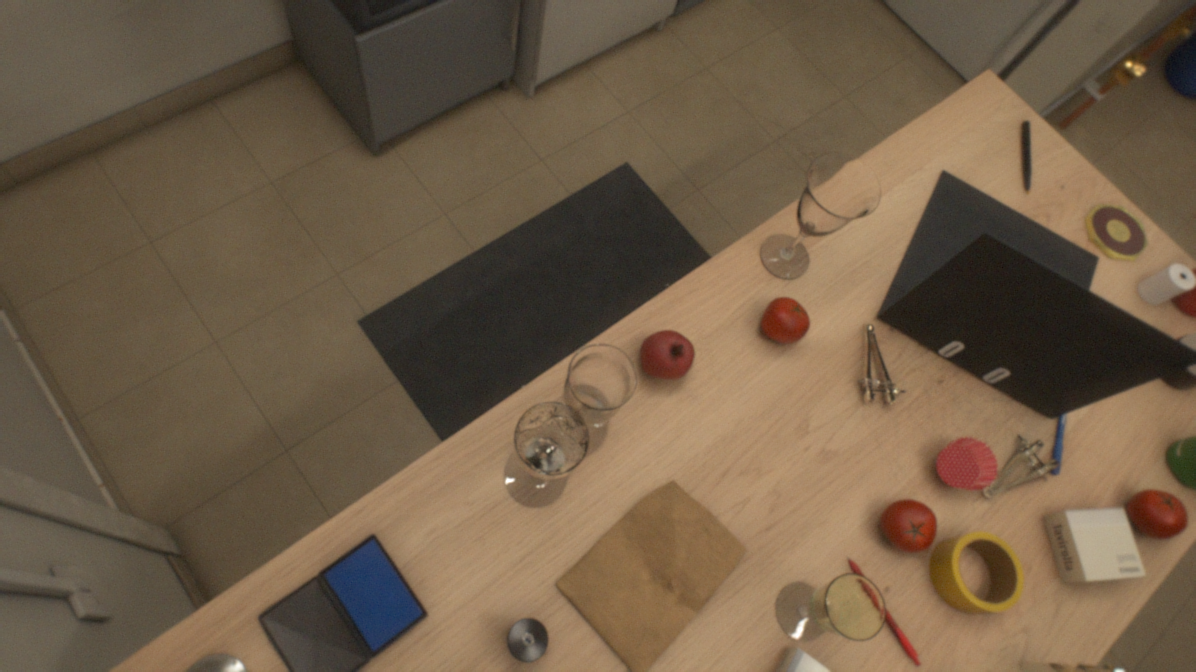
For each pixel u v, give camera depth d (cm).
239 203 197.9
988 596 93.6
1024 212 119.5
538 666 83.4
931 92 251.4
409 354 188.4
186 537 164.9
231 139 204.9
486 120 220.0
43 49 168.2
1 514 99.3
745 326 103.9
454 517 88.2
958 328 99.9
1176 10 271.3
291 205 199.9
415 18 173.2
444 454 90.9
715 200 221.1
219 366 180.5
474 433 92.5
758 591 90.2
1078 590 96.3
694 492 93.7
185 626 79.8
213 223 194.6
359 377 184.6
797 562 92.2
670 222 215.3
